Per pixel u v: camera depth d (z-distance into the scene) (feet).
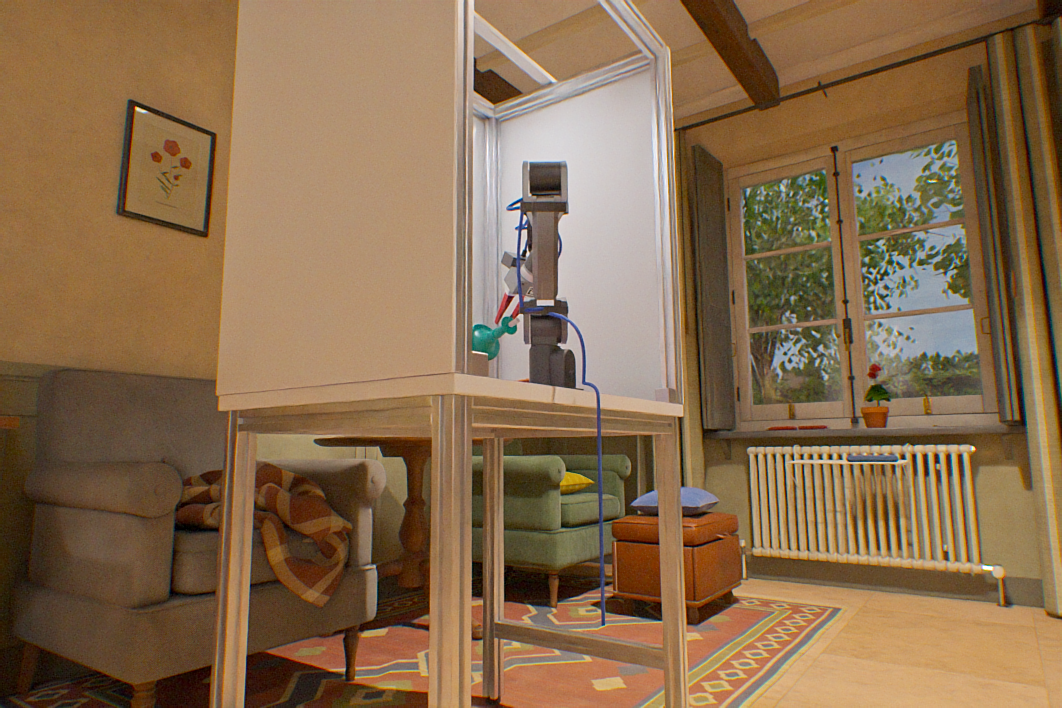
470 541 3.119
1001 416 9.848
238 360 4.066
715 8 9.624
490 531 6.098
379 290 3.406
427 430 5.464
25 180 6.911
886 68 10.750
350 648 6.526
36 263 6.927
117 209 7.609
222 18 8.929
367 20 3.709
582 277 6.038
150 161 7.917
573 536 9.756
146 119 7.895
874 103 11.412
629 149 5.905
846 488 10.689
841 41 11.383
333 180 3.725
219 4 8.910
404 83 3.473
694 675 6.599
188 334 8.177
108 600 5.110
